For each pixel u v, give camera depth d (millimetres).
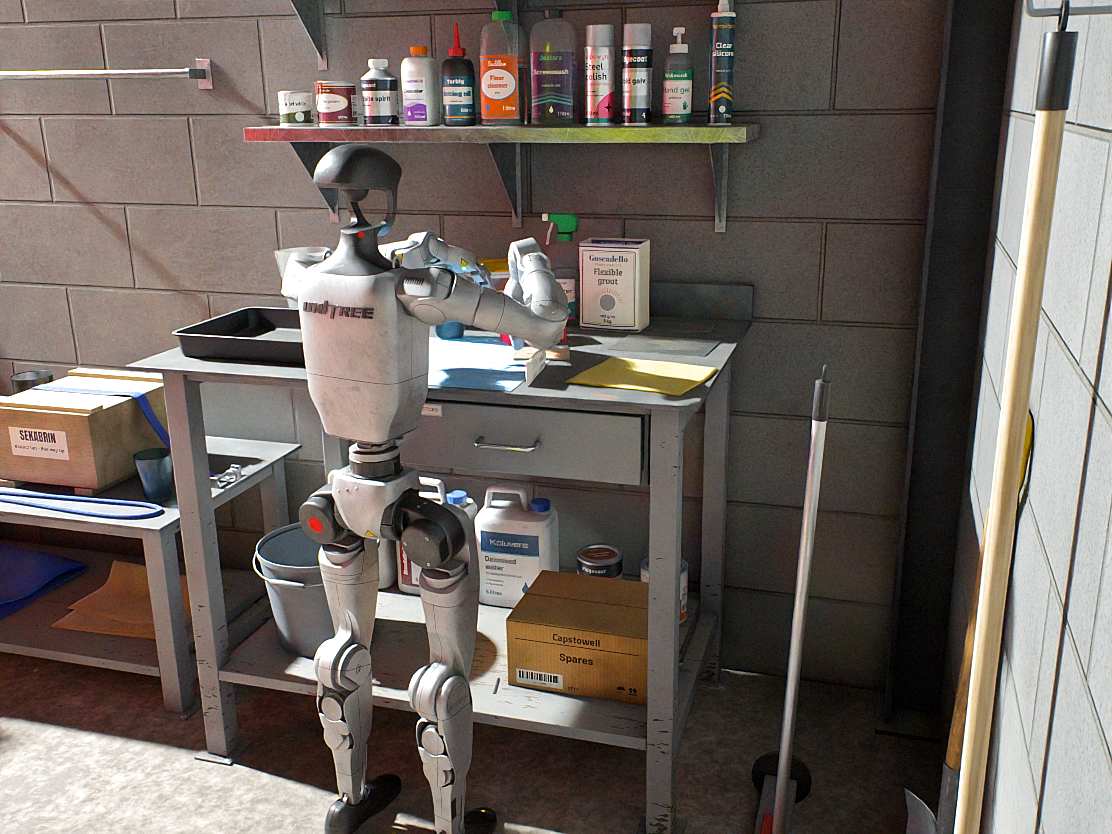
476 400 1938
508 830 2112
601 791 2225
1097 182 1050
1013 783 1293
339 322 1732
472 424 1952
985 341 2036
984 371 2010
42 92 2797
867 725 2445
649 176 2394
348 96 2396
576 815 2153
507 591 2531
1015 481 1027
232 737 2365
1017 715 1298
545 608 2209
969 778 1124
